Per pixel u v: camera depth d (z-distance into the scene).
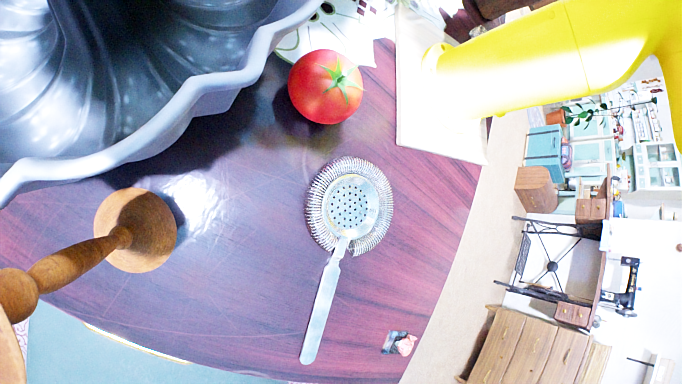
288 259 0.178
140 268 0.119
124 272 0.116
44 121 0.080
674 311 0.655
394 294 0.236
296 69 0.142
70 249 0.053
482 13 0.356
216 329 0.147
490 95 0.201
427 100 0.244
